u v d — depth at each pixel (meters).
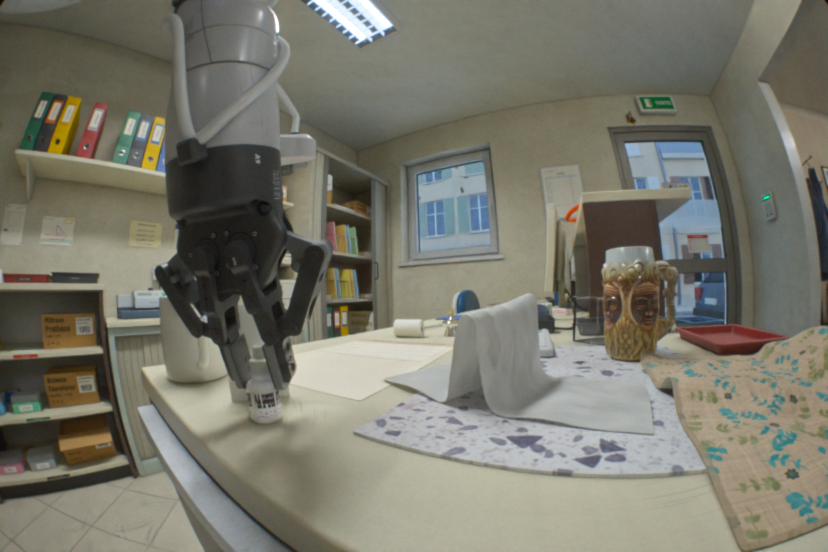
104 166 0.746
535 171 2.044
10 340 0.403
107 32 0.534
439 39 1.369
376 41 1.301
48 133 0.419
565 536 0.069
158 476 0.793
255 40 0.105
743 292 1.212
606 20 0.954
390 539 0.078
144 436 0.827
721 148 1.223
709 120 1.240
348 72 1.658
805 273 0.584
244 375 0.180
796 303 0.672
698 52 0.849
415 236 2.691
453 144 2.384
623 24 0.934
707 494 0.057
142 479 0.725
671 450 0.095
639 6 0.746
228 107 0.102
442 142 2.437
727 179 1.233
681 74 1.135
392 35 1.259
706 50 0.790
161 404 0.194
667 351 0.282
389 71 1.686
